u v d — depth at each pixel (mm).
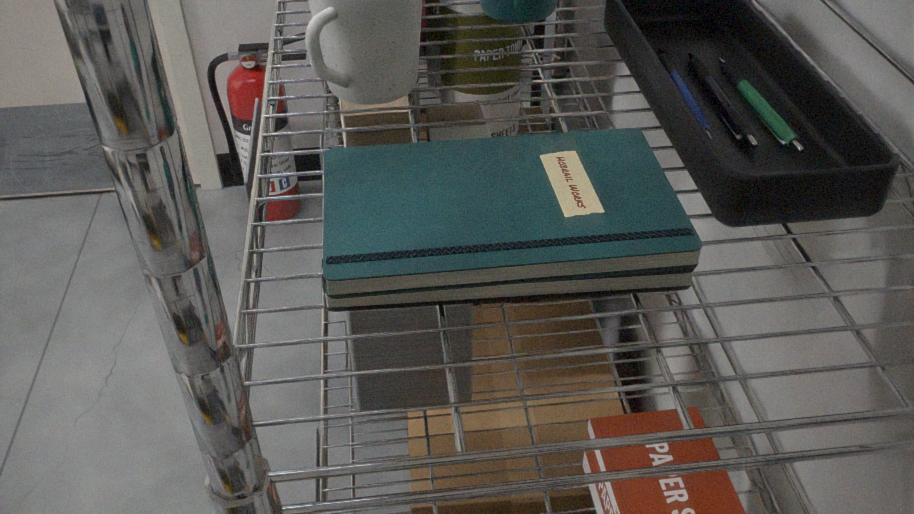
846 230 524
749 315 884
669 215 490
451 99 1306
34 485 1518
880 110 627
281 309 473
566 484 416
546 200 502
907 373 620
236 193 2211
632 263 468
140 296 1905
